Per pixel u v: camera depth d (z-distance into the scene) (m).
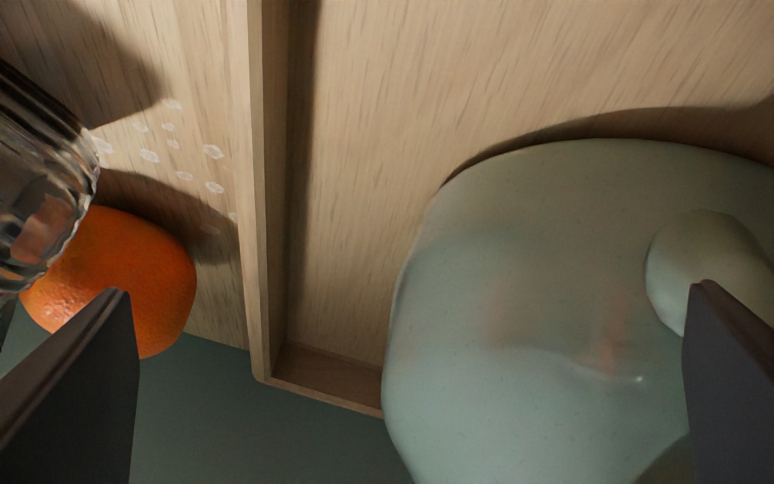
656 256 0.158
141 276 0.283
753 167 0.174
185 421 0.476
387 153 0.219
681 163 0.174
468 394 0.175
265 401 0.484
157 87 0.229
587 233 0.171
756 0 0.142
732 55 0.155
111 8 0.202
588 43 0.164
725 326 0.091
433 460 0.190
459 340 0.179
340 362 0.370
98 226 0.282
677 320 0.140
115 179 0.287
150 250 0.287
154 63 0.219
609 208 0.172
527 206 0.181
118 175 0.284
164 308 0.290
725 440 0.091
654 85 0.169
